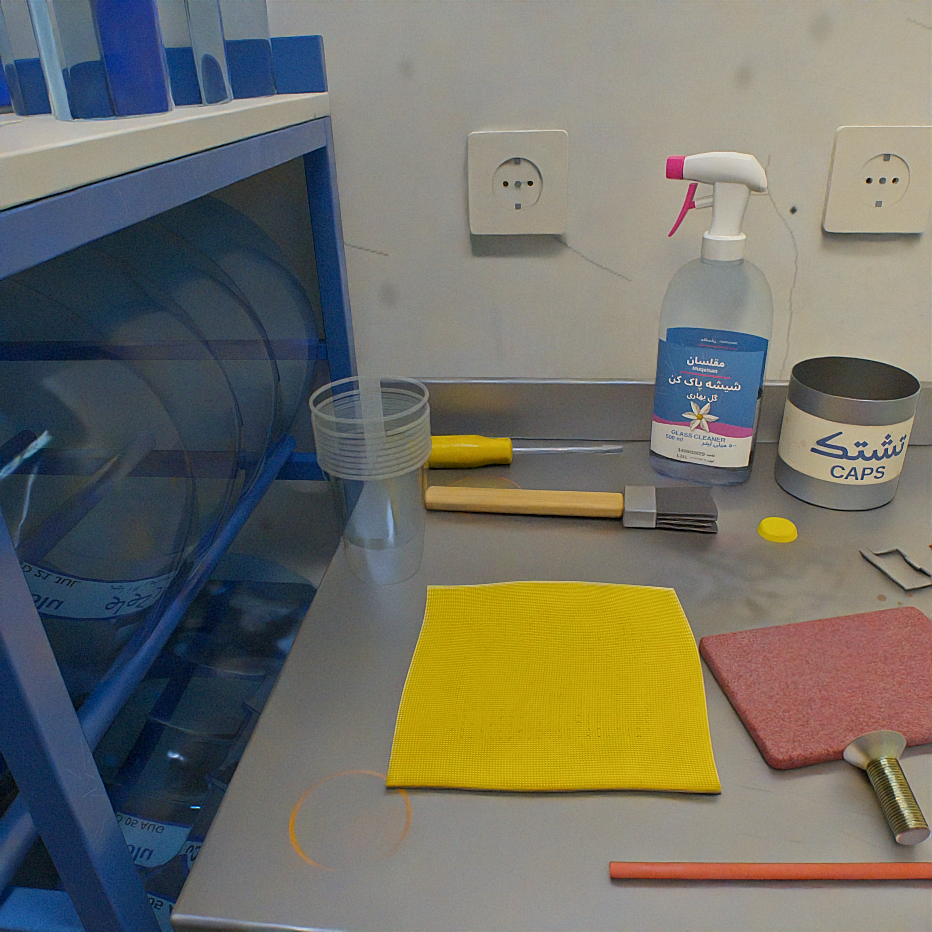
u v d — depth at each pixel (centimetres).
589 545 59.1
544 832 37.4
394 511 64.4
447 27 62.4
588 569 56.4
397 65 64.1
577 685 45.6
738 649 47.0
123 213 34.0
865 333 70.3
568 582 54.2
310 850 36.9
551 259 70.2
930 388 68.7
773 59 61.0
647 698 44.4
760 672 45.2
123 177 34.0
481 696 45.1
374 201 69.4
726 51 61.1
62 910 36.7
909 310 68.9
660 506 60.4
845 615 49.4
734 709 43.9
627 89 63.1
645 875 34.7
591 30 61.4
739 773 40.0
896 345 70.5
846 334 70.5
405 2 61.8
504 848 36.7
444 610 52.0
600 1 60.4
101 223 32.4
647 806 38.5
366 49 63.7
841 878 34.2
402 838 37.4
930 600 51.7
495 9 61.4
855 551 57.0
